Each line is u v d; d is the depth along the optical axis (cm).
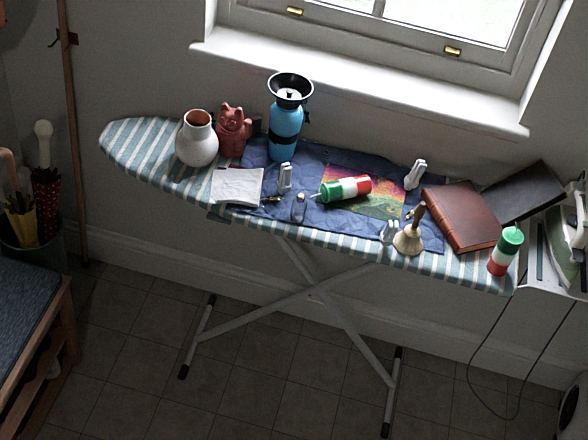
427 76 212.9
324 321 284.8
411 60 210.7
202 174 204.1
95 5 209.6
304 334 281.6
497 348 271.6
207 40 210.5
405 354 281.7
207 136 198.3
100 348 266.3
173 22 207.4
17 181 214.7
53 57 226.8
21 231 230.1
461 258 196.2
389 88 206.8
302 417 258.9
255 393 262.6
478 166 217.6
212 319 280.6
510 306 257.0
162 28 209.7
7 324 211.1
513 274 194.9
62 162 259.7
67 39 217.6
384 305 273.0
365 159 216.5
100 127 243.2
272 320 283.9
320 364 273.9
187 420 252.5
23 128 252.2
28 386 227.8
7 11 218.6
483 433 264.0
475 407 270.5
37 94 239.4
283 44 214.0
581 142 203.4
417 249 194.3
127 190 261.9
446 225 198.5
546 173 205.0
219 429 251.9
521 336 266.9
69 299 233.7
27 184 257.3
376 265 218.9
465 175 221.1
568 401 265.8
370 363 261.5
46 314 218.0
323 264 264.9
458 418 266.6
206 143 198.5
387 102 204.4
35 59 229.1
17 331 210.1
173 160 206.2
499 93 211.5
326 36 211.8
